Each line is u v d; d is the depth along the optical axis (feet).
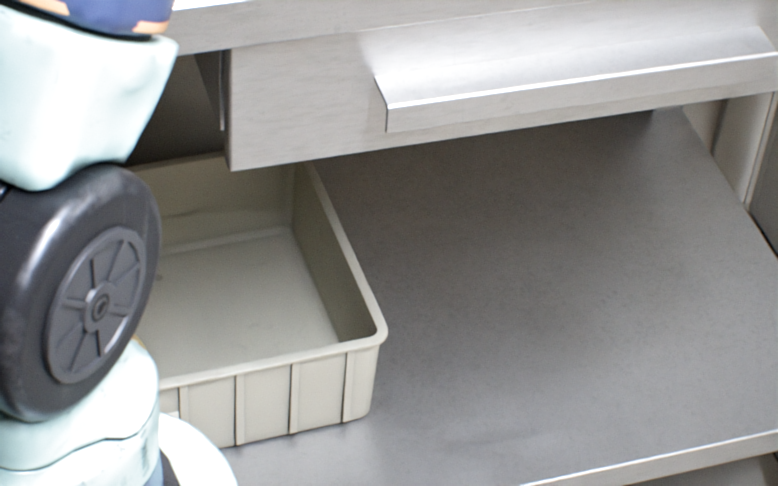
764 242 6.225
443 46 3.878
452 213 6.223
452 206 6.251
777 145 7.122
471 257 6.064
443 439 5.451
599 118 6.678
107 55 2.268
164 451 3.018
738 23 4.104
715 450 5.526
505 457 5.414
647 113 6.722
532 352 5.751
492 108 3.899
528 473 5.373
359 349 5.190
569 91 3.935
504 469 5.378
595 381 5.675
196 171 5.773
